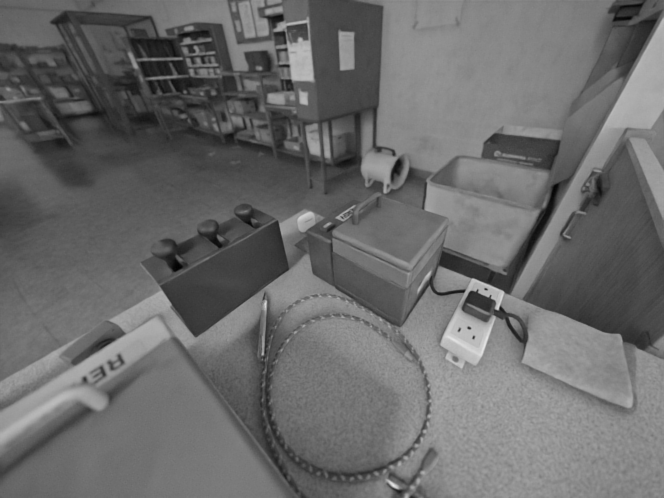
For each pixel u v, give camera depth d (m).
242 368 0.352
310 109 2.303
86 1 6.905
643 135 0.829
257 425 0.296
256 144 4.553
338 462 0.266
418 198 2.633
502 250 1.444
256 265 0.438
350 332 0.392
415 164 3.047
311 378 0.337
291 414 0.304
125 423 0.163
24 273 1.874
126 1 5.537
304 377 0.339
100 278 1.801
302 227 0.603
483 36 2.100
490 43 2.093
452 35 2.227
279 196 2.784
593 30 1.728
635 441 0.272
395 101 2.831
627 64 1.224
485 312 0.352
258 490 0.135
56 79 7.336
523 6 1.878
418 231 0.370
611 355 0.323
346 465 0.264
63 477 0.142
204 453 0.149
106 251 2.063
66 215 2.594
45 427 0.162
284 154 4.014
